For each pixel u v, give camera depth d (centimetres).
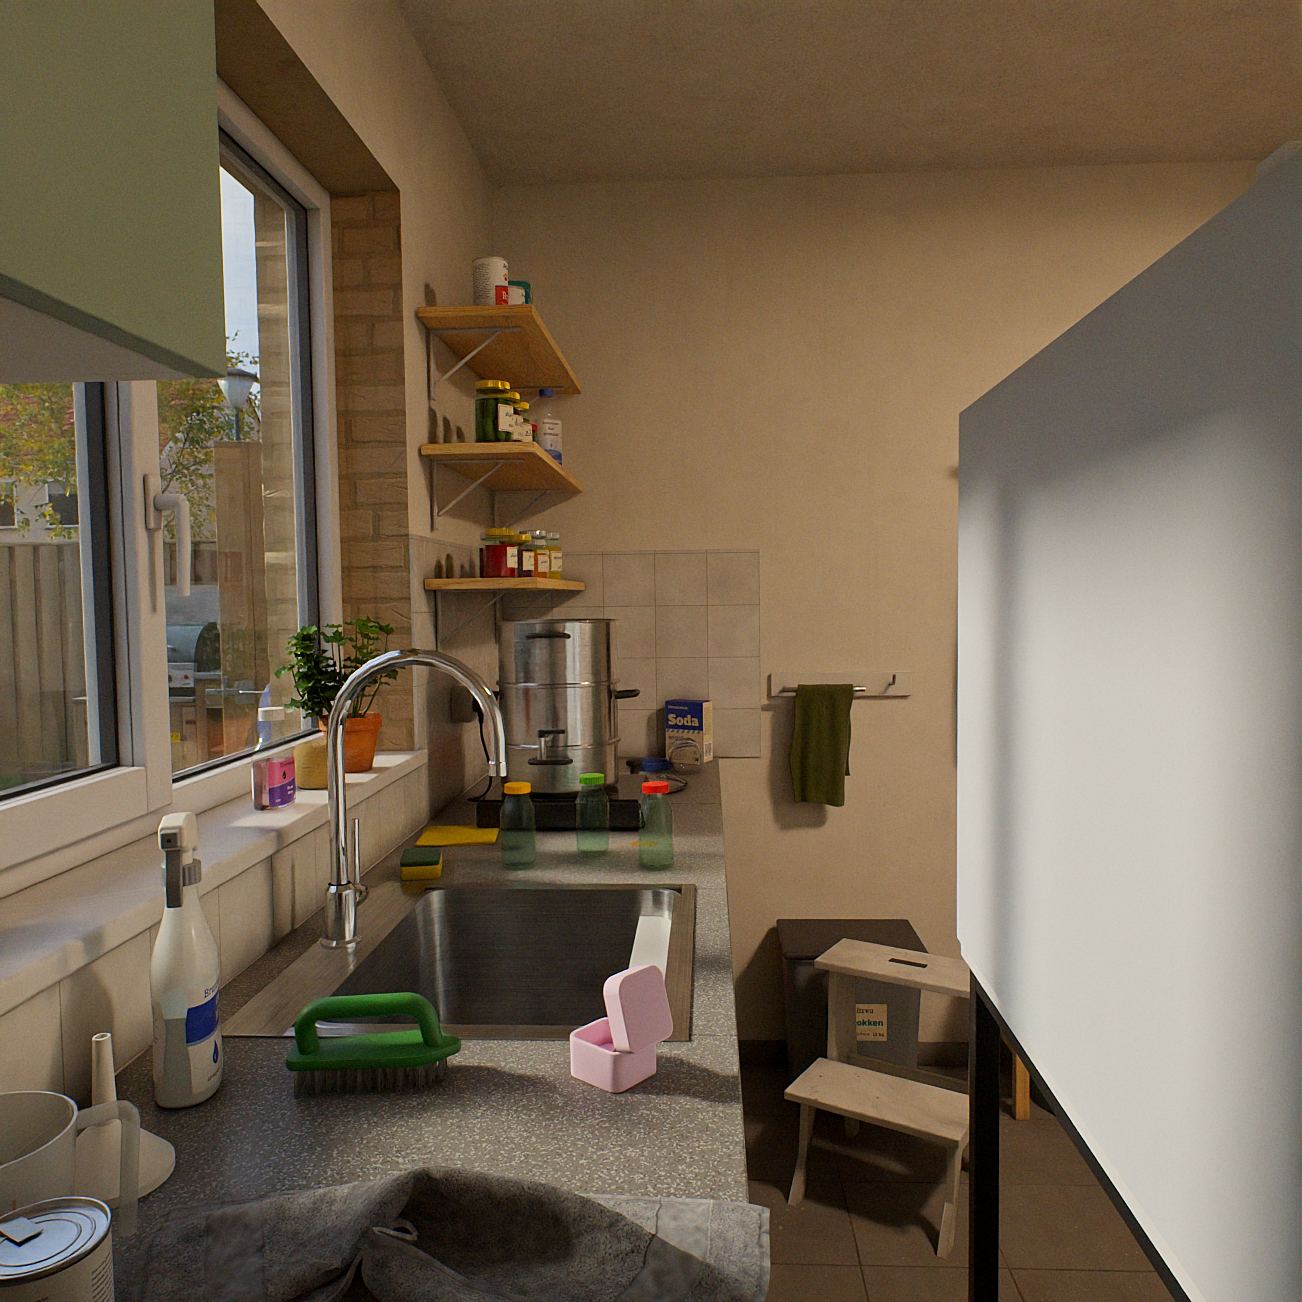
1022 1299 197.4
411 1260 66.7
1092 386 92.5
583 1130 88.7
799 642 290.9
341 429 203.9
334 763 134.8
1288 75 231.8
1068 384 98.9
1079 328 95.7
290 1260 68.5
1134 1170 84.6
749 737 292.5
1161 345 77.9
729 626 291.0
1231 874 67.9
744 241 285.5
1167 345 76.9
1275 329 61.9
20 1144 86.8
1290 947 60.9
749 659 291.3
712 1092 95.2
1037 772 109.8
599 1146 86.1
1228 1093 68.6
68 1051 93.4
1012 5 202.7
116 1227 75.8
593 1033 101.7
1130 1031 85.1
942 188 281.9
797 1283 202.5
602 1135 87.8
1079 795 96.9
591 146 263.6
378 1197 70.6
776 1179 238.7
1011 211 281.2
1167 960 77.9
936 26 209.8
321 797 158.9
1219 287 68.8
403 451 203.5
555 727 202.5
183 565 130.3
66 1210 60.1
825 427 287.2
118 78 45.6
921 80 231.8
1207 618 70.9
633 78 229.3
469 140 259.2
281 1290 65.7
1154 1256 84.6
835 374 286.2
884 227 283.3
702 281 286.7
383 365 202.7
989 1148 145.9
